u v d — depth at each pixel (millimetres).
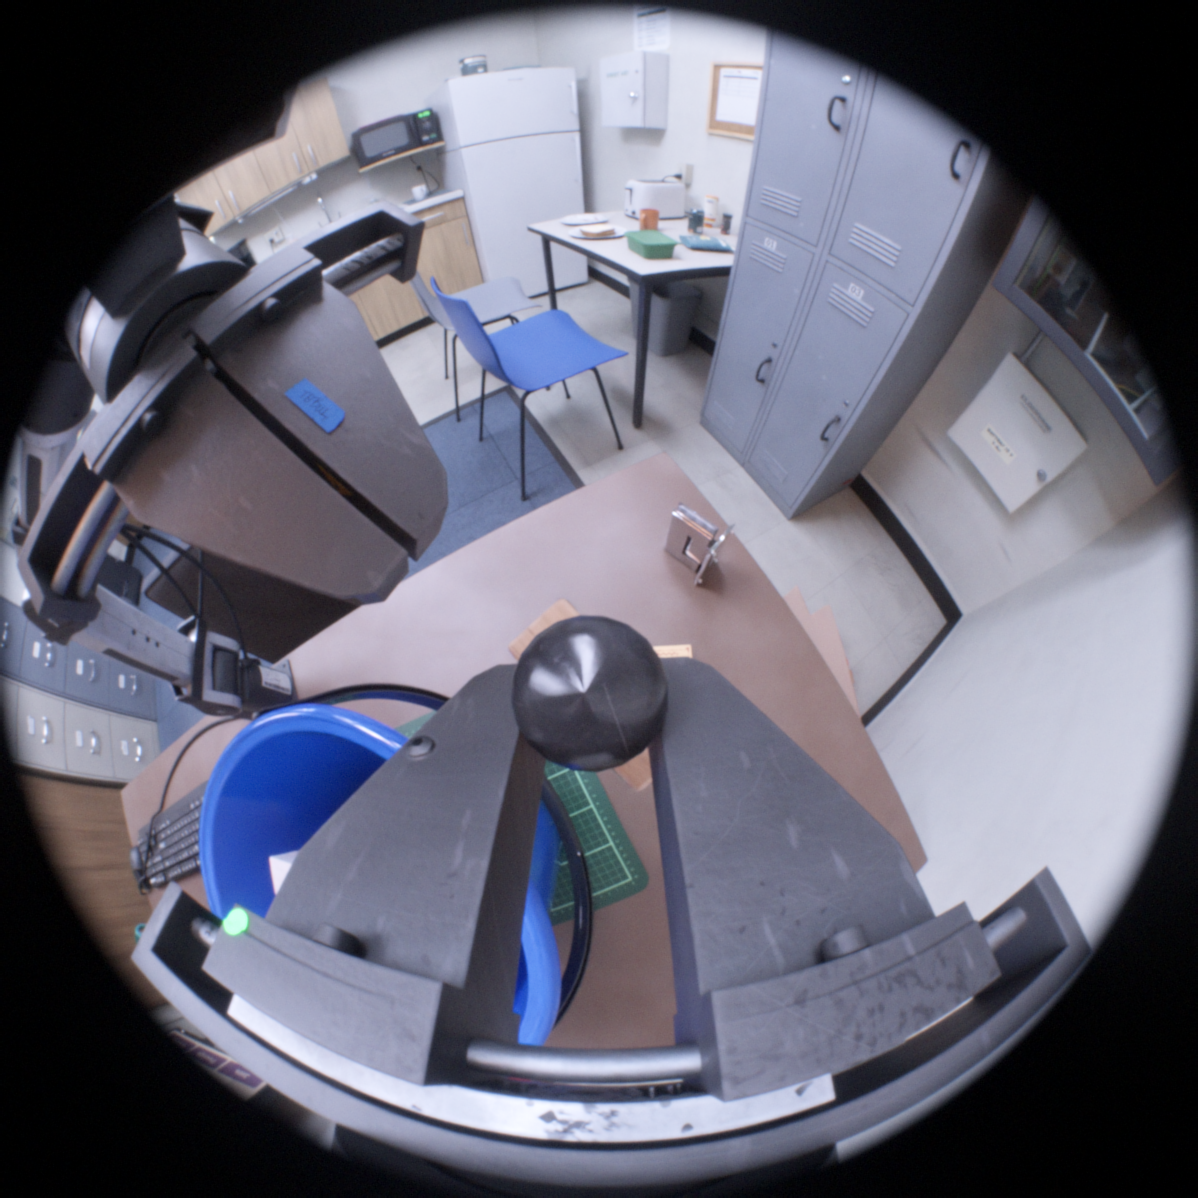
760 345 972
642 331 1074
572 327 1160
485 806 53
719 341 1118
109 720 758
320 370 57
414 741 65
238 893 143
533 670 62
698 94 512
